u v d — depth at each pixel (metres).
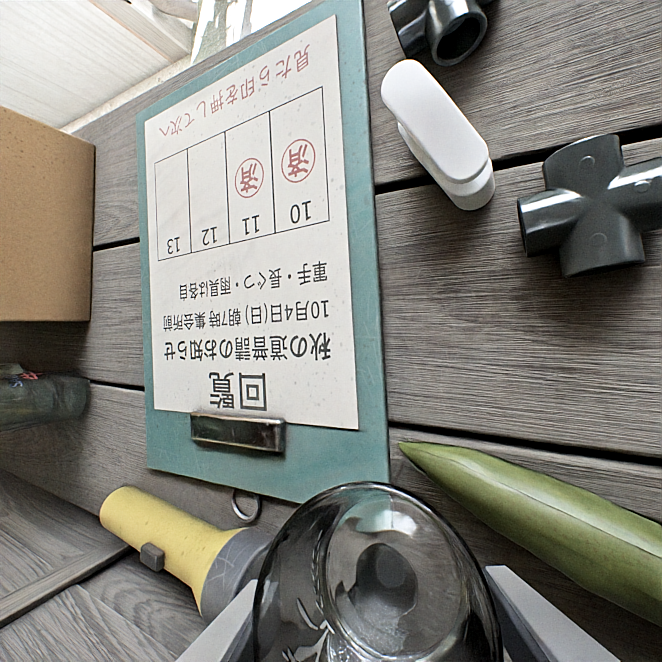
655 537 0.122
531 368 0.165
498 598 0.075
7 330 0.464
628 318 0.148
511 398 0.169
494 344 0.173
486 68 0.176
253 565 0.207
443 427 0.186
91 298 0.360
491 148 0.174
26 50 1.316
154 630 0.247
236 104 0.250
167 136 0.289
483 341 0.176
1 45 1.291
